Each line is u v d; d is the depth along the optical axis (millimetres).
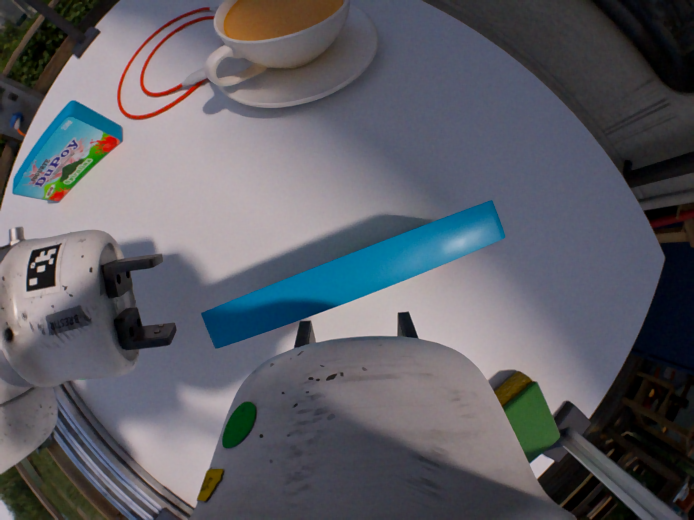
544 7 178
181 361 186
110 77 182
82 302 66
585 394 180
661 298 470
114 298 88
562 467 1085
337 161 180
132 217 184
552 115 175
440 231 103
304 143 180
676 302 400
